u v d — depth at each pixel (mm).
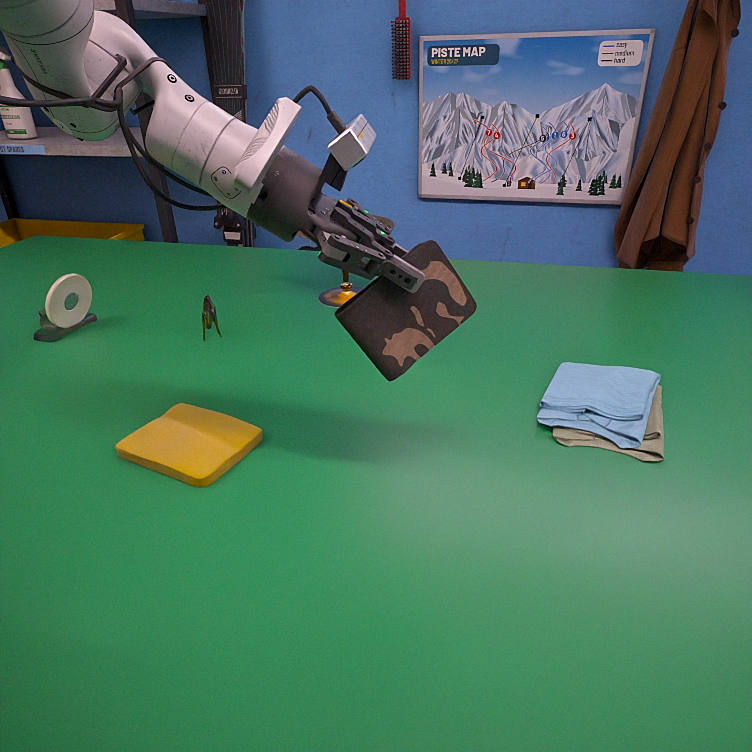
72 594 551
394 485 678
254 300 1196
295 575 565
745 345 966
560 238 1816
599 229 1773
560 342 993
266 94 1847
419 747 423
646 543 590
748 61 1487
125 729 440
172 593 550
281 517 636
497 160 1737
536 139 1682
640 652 485
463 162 1765
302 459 725
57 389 894
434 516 631
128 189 2141
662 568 561
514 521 622
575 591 540
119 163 2101
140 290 1263
